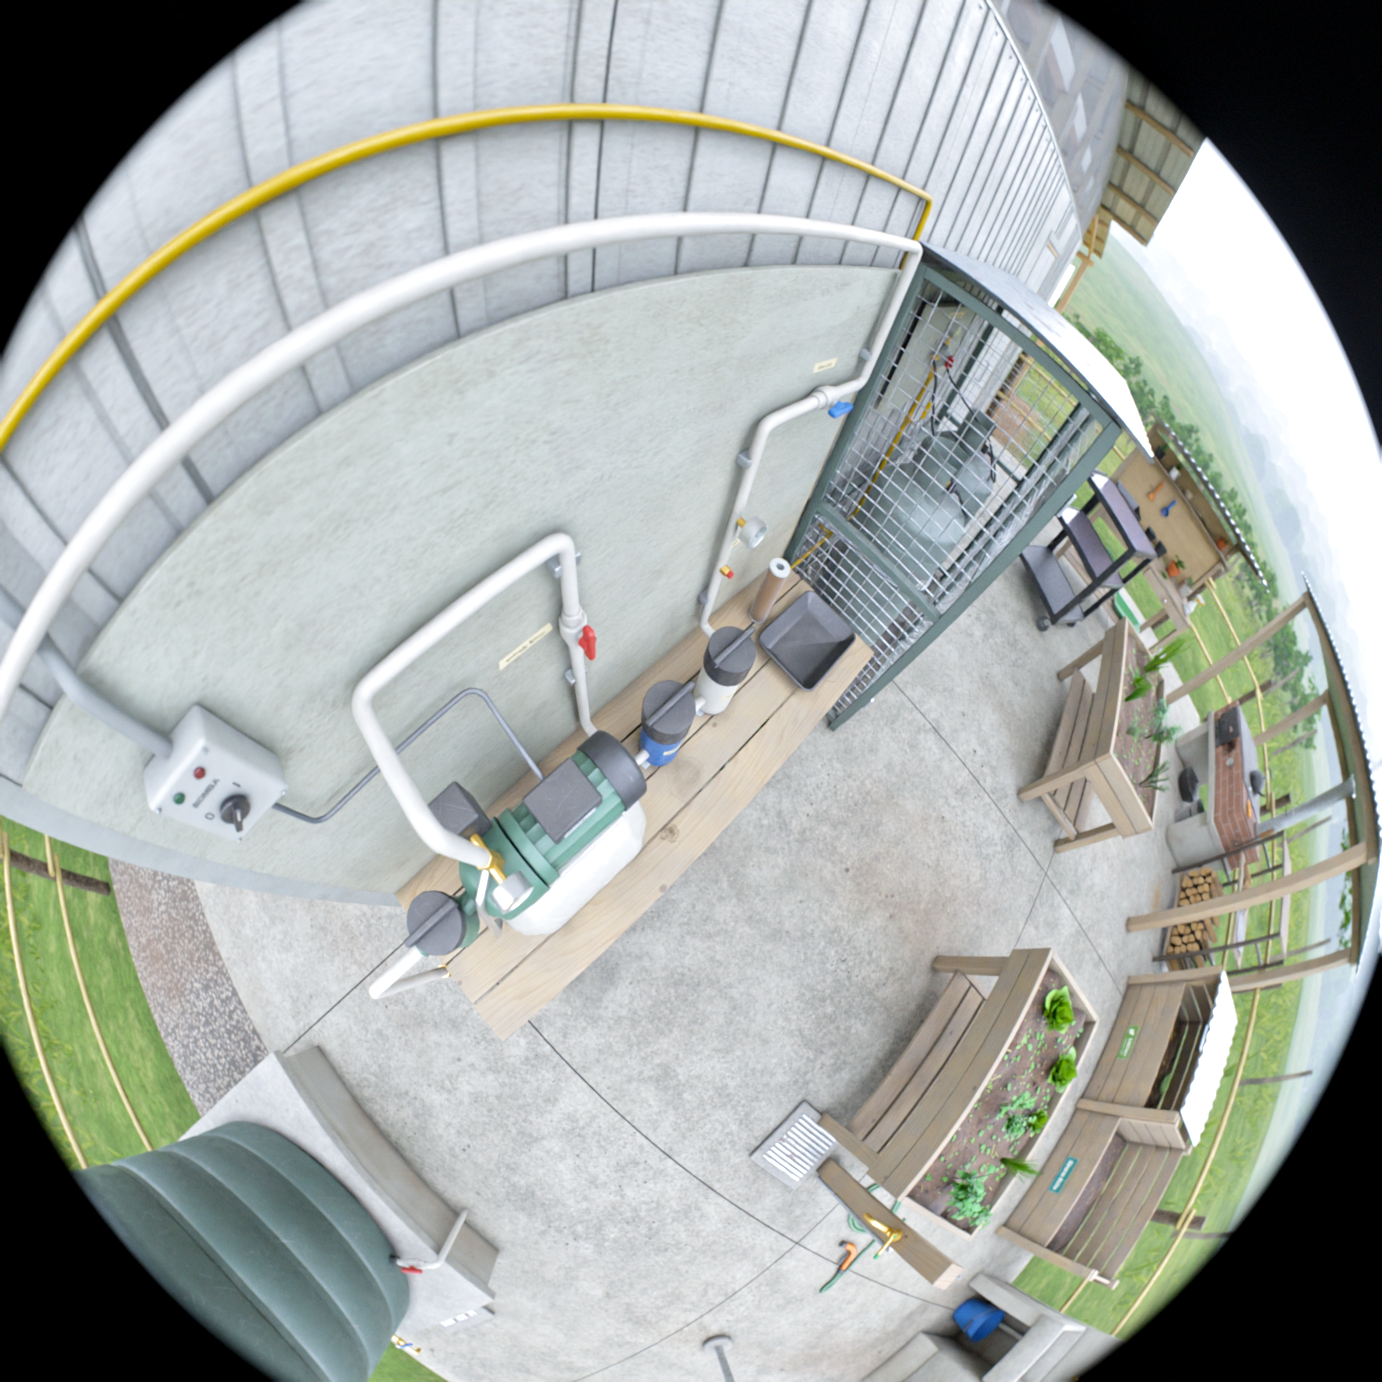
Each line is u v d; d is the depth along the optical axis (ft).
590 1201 3.947
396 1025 4.554
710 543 3.535
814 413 3.102
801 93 0.791
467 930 2.331
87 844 0.658
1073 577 10.194
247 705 1.184
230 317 0.480
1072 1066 2.882
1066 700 7.442
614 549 2.572
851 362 2.843
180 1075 2.852
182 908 4.175
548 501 1.867
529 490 1.729
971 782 7.047
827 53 0.602
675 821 4.073
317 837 2.021
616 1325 2.847
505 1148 4.125
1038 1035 3.352
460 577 1.774
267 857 1.709
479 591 1.794
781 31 0.486
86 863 3.529
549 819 2.363
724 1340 2.710
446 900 2.233
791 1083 4.961
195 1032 3.387
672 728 3.411
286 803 1.653
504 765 3.517
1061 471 3.277
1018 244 3.136
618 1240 3.690
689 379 1.893
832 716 6.860
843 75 0.728
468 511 1.555
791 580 5.286
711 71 0.624
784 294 1.784
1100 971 5.807
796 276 1.714
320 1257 1.338
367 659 1.623
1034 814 6.982
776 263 1.716
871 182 1.423
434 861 3.622
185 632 0.811
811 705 4.691
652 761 4.116
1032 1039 3.365
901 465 4.465
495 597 2.058
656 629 4.007
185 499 0.665
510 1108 4.396
